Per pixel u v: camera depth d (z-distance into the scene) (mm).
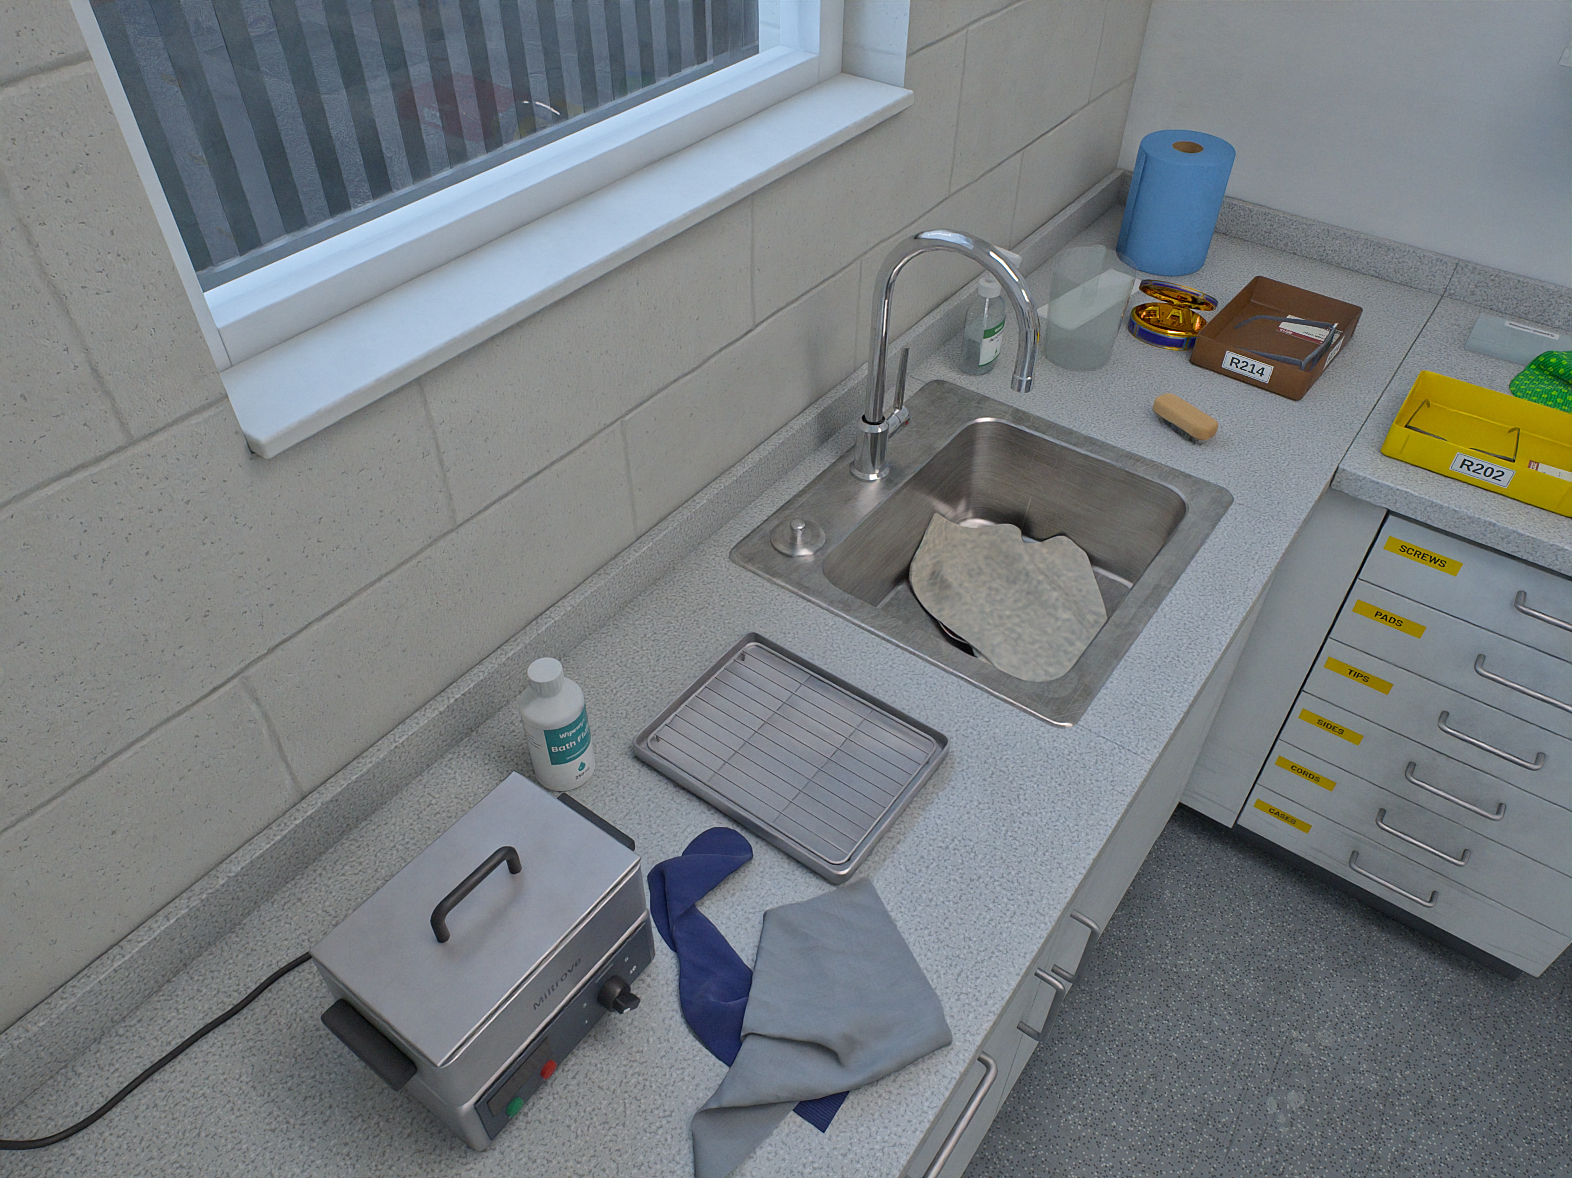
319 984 932
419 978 768
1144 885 2030
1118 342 1703
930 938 968
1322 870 2020
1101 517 1528
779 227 1240
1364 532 1530
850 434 1520
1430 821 1732
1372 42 1700
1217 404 1581
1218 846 2092
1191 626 1253
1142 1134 1710
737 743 1119
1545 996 1879
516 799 880
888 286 1261
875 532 1425
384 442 907
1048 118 1710
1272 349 1681
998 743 1127
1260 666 1763
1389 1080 1773
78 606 750
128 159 659
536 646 1160
